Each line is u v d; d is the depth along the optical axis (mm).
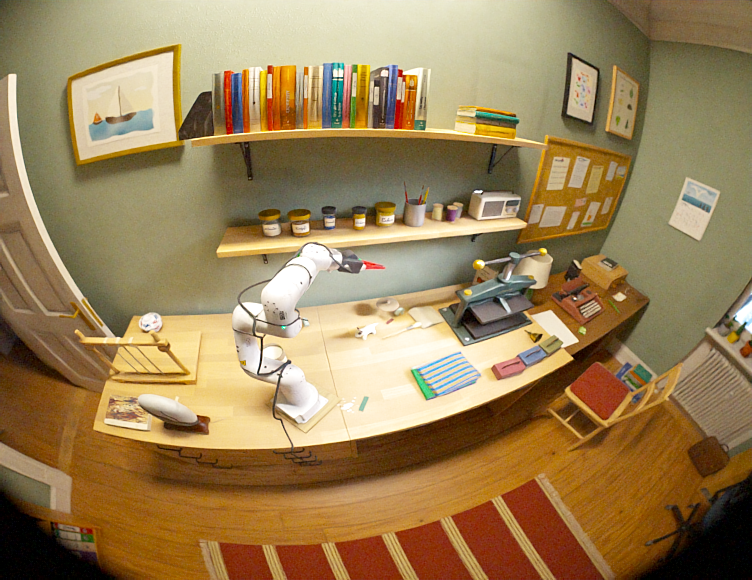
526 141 871
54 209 610
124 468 547
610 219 1656
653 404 565
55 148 510
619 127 1201
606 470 667
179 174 773
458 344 1021
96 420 399
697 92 742
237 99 573
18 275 483
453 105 917
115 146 621
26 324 572
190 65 595
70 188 614
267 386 780
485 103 942
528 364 852
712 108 678
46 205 583
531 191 1257
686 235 1093
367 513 700
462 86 882
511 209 1096
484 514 629
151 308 1000
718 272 819
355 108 674
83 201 663
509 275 1008
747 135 478
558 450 953
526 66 885
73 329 709
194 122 572
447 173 1069
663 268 1285
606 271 1544
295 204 964
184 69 595
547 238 1476
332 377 854
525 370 861
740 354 479
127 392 578
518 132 1053
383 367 910
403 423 682
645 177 1390
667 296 1227
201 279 1006
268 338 1001
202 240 923
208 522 440
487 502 708
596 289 1530
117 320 968
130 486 443
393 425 674
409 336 1067
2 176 320
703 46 496
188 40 542
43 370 843
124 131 610
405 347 1009
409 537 533
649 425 849
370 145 924
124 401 523
